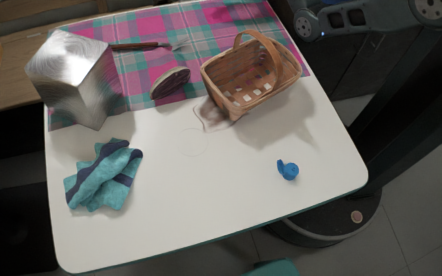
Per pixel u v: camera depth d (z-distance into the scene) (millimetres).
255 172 574
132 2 1252
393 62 1404
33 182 1236
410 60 729
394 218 1322
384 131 868
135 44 686
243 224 522
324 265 1191
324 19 669
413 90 728
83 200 490
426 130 686
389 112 840
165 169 559
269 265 777
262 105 654
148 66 677
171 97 640
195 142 593
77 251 465
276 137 617
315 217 1042
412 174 1454
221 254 1183
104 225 494
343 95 1558
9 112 981
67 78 462
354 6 581
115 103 614
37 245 1085
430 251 1245
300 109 659
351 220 1047
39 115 1055
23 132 1105
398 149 803
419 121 711
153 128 599
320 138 627
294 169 558
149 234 496
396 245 1254
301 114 653
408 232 1290
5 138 1095
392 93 820
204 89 658
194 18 774
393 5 498
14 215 1122
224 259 1174
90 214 500
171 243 493
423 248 1252
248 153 593
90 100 511
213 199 540
